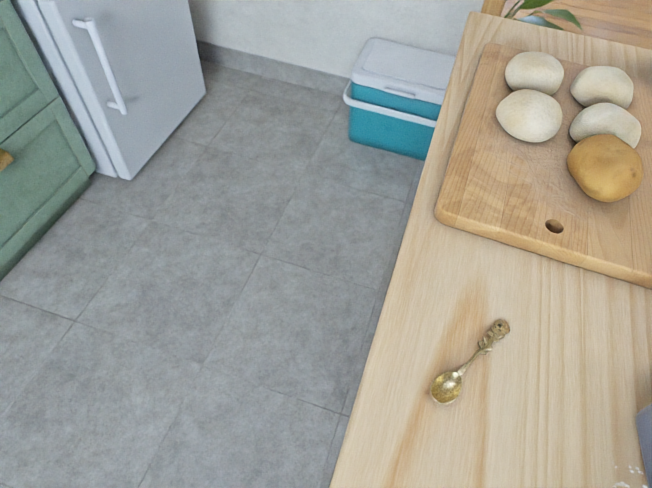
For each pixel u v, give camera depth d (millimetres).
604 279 451
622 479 340
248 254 1530
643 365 398
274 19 1917
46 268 1440
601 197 459
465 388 373
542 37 737
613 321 423
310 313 1414
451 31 1728
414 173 1827
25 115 1245
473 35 724
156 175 1716
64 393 1215
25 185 1320
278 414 1223
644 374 393
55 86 1358
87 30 1248
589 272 455
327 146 1885
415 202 497
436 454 341
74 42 1218
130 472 1114
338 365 1319
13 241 1327
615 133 507
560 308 427
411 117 1662
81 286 1411
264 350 1330
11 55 1166
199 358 1301
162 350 1307
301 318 1402
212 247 1536
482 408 364
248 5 1904
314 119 1985
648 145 554
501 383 378
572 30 2651
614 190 447
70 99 1383
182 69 1742
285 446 1176
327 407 1244
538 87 573
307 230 1611
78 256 1476
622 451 352
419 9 1702
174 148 1811
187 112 1867
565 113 581
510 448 347
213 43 2106
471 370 383
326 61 1996
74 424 1171
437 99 1620
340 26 1850
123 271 1455
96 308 1370
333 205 1691
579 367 392
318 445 1184
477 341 400
